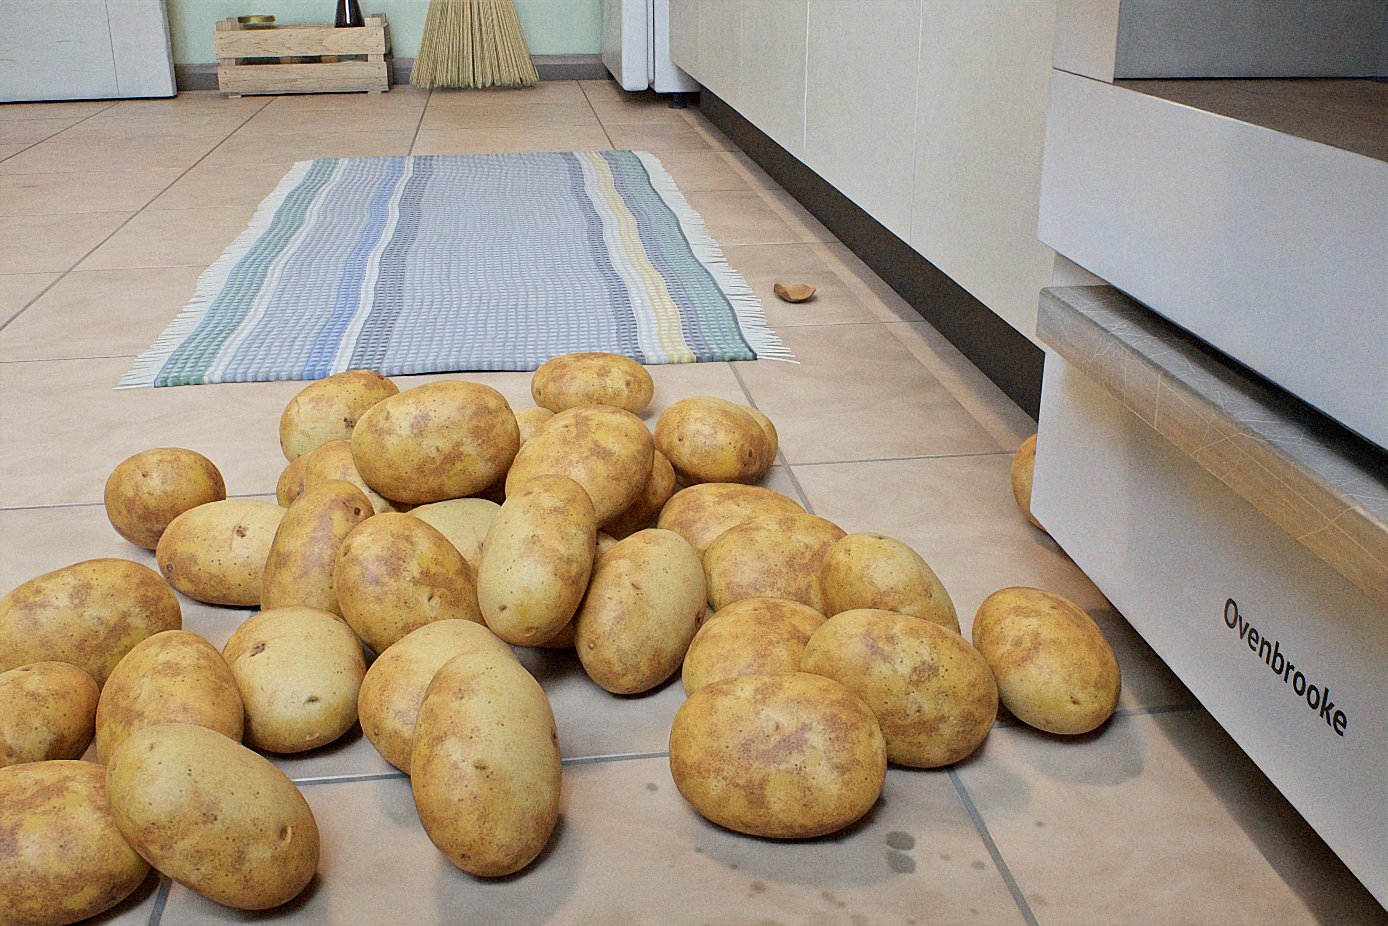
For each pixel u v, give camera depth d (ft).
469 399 2.339
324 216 5.526
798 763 1.737
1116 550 2.055
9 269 4.808
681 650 2.134
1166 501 1.885
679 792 1.915
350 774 1.954
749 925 1.659
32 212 5.765
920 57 3.431
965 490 2.923
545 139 7.543
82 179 6.499
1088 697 1.935
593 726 2.072
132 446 3.170
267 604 2.207
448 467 2.347
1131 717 2.090
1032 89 2.707
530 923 1.662
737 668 1.952
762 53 5.451
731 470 2.521
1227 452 1.500
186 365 3.685
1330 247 1.412
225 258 4.900
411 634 1.980
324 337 3.926
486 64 9.529
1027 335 2.815
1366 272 1.354
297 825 1.636
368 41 9.441
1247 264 1.579
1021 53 2.752
